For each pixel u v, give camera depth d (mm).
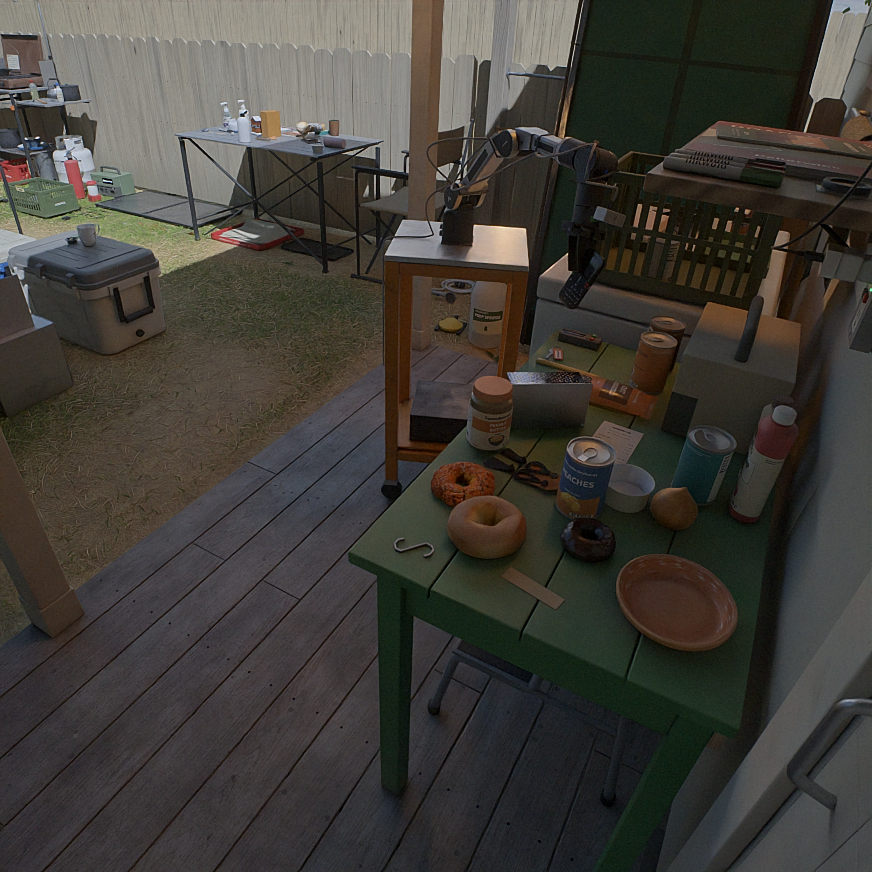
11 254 2812
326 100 4034
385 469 2034
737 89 2127
